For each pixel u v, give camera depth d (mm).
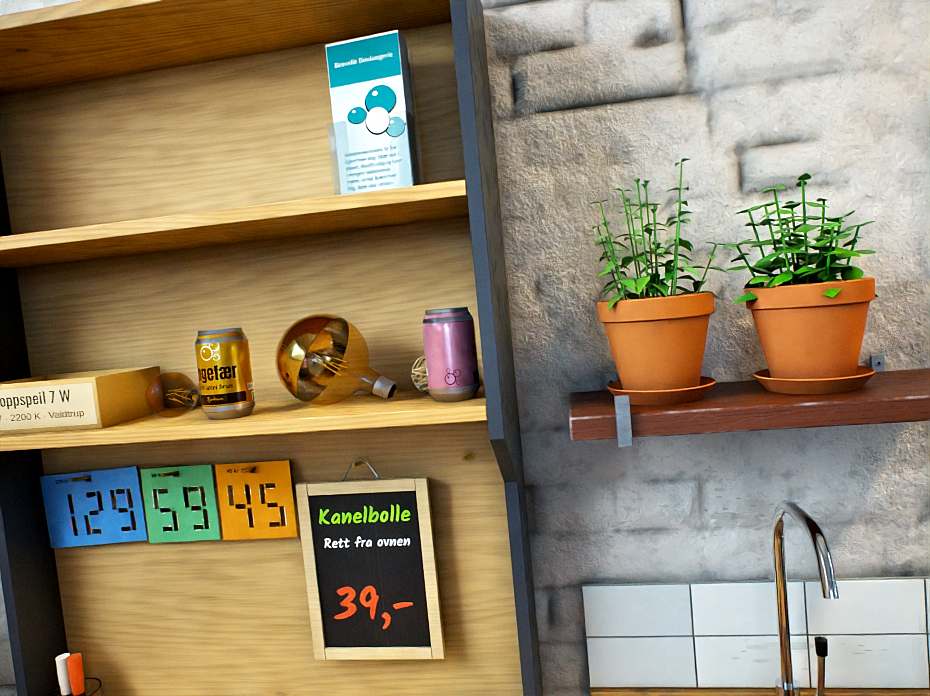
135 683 1068
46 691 1034
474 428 948
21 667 997
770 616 910
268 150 964
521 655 874
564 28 906
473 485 955
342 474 985
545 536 971
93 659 1076
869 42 846
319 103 946
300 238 967
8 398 874
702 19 880
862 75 855
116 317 1022
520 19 914
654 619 935
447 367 799
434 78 919
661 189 901
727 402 744
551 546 969
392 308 953
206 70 969
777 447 908
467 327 806
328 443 985
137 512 1023
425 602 950
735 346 909
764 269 849
